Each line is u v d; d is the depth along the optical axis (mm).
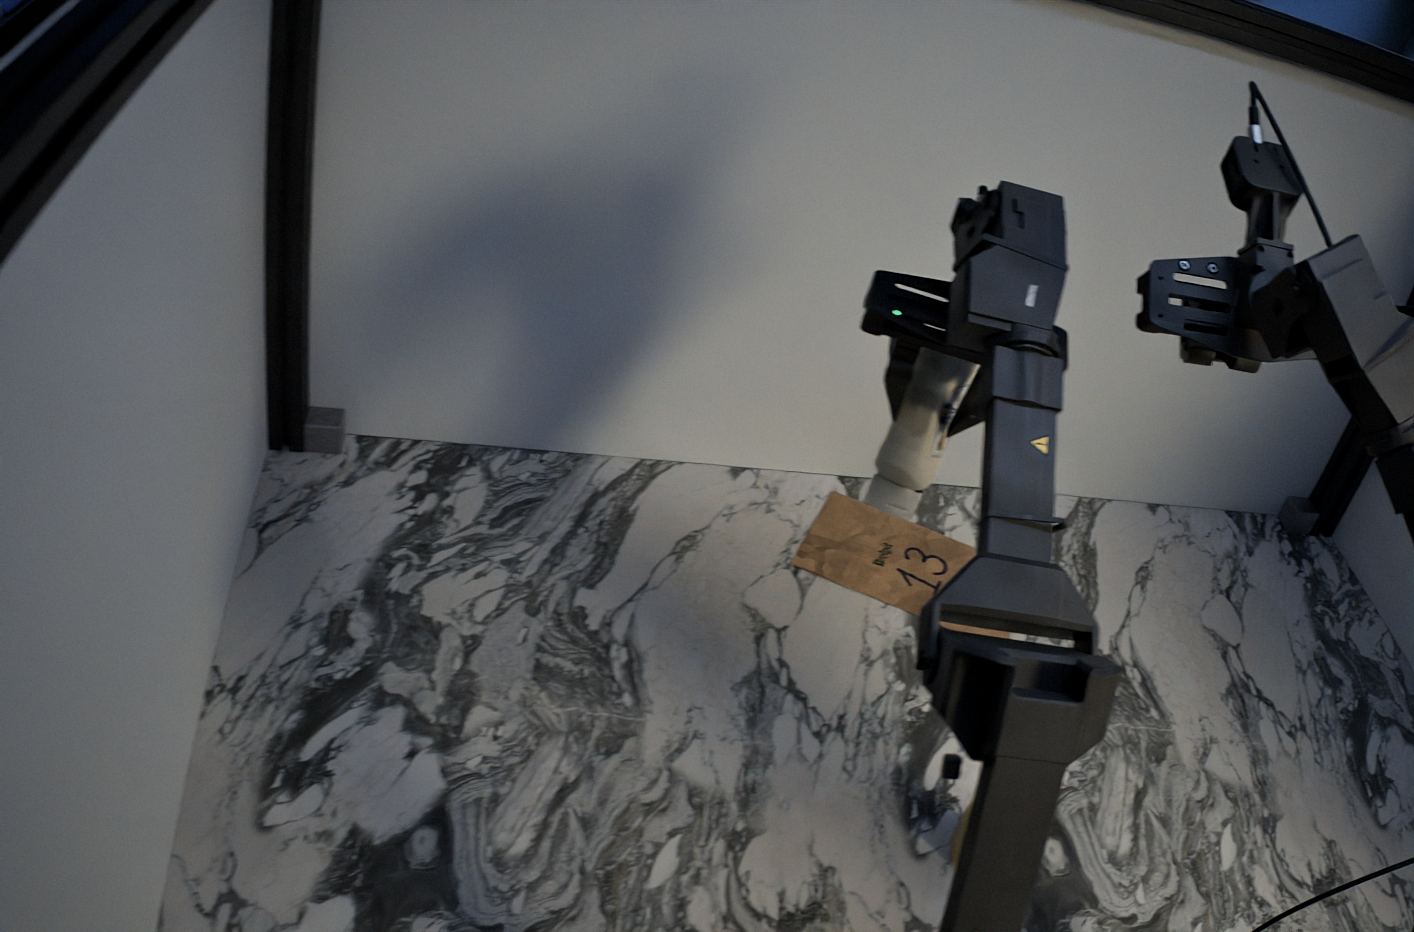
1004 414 714
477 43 1058
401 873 901
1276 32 1066
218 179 882
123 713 729
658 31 1068
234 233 972
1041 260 741
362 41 1043
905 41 1091
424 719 1028
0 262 380
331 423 1264
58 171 427
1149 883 1009
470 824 951
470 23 1045
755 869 966
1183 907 991
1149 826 1063
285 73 1020
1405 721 1235
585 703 1077
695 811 1003
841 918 940
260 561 1136
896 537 1338
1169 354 1343
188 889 845
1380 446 613
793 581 1254
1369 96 1145
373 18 1030
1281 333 660
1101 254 1253
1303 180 694
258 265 1101
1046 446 710
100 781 674
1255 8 1049
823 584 1258
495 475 1303
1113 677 625
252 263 1070
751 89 1112
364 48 1047
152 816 808
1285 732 1192
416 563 1176
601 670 1111
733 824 999
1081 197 1209
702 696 1108
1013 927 615
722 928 916
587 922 899
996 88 1127
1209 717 1193
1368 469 1436
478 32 1051
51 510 570
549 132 1121
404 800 957
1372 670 1298
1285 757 1161
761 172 1167
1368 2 3766
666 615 1183
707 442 1365
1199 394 1384
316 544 1170
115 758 709
